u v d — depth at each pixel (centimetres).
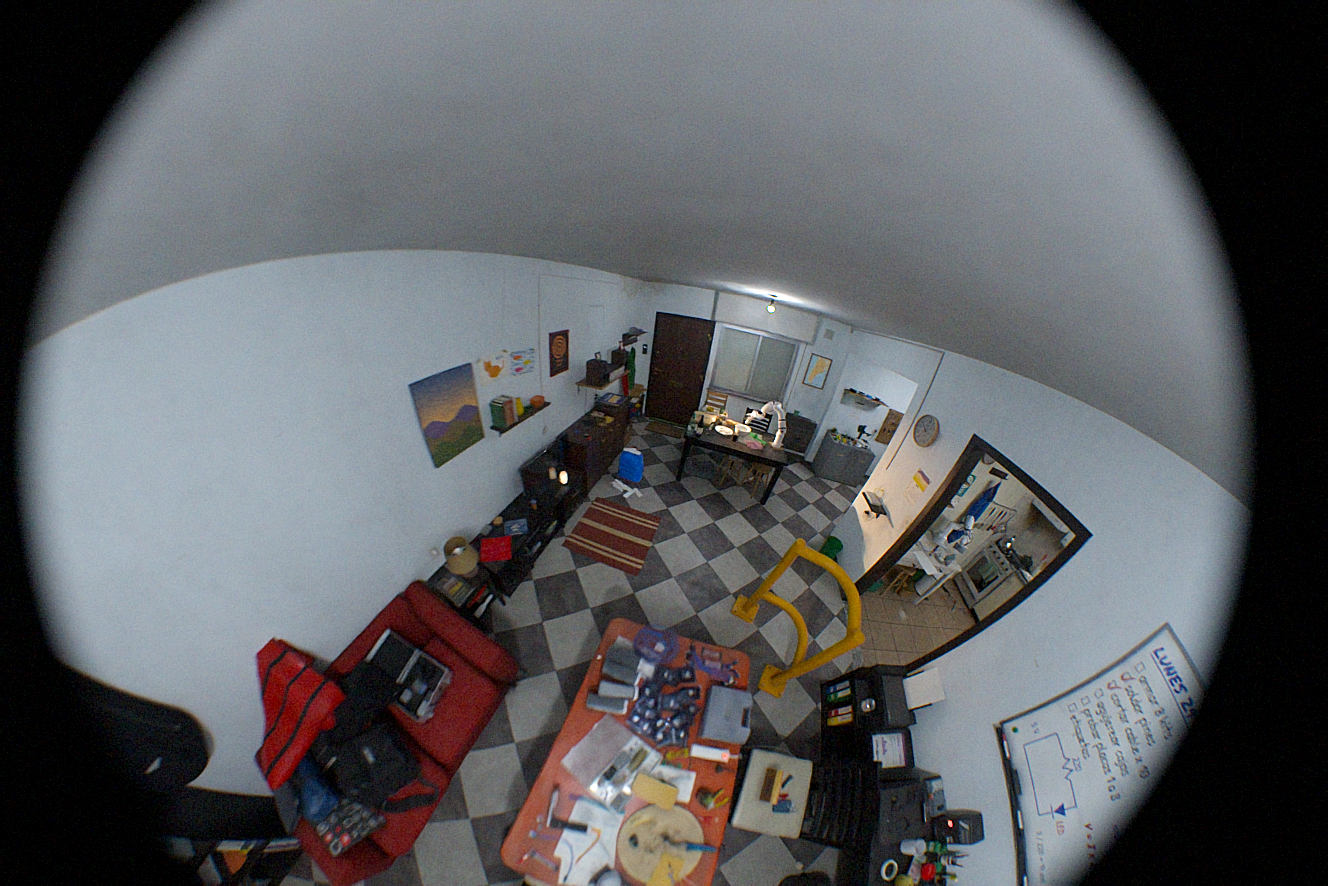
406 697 80.3
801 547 145.5
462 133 20.0
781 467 298.1
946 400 129.3
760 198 40.8
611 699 86.3
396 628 102.8
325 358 65.5
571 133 25.0
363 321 77.4
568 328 247.7
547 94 15.8
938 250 27.0
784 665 156.2
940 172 11.0
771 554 261.3
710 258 124.5
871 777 38.6
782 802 53.2
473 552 149.3
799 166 24.9
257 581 38.8
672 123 21.9
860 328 283.7
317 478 70.5
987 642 48.4
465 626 115.3
